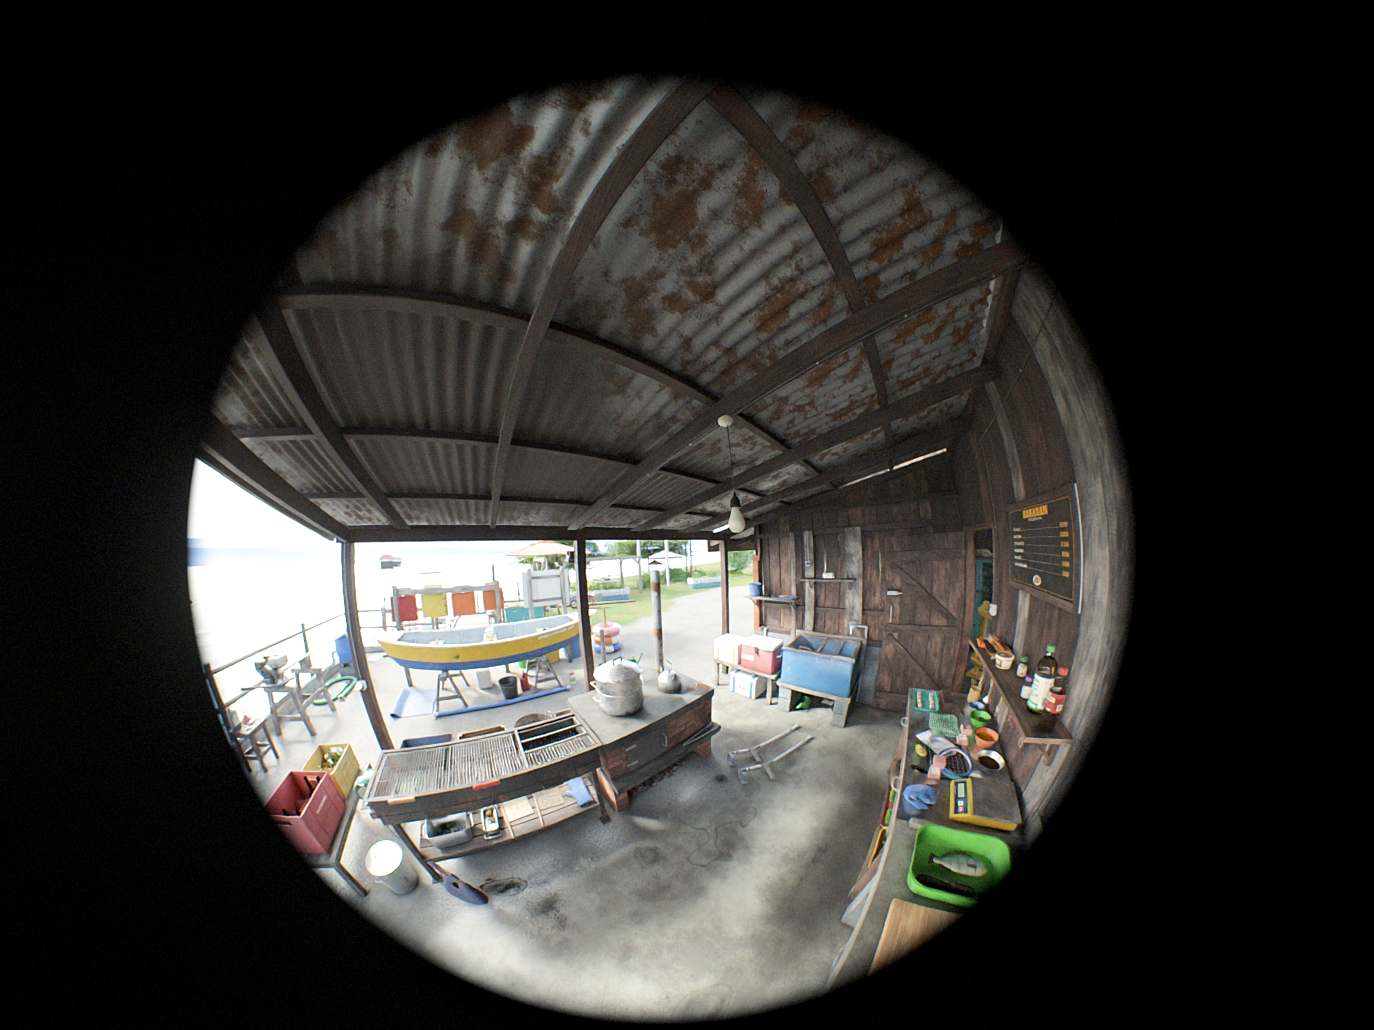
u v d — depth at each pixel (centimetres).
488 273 32.1
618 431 115.4
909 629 179.3
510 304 42.7
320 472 59.0
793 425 125.6
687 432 110.3
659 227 31.0
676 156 14.5
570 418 100.0
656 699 181.0
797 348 65.5
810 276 42.2
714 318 60.6
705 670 374.0
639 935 37.1
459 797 67.1
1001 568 74.0
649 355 73.6
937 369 65.6
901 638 186.1
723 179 19.4
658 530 325.8
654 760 146.8
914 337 52.9
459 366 55.4
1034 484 38.3
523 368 53.9
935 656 154.7
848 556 242.6
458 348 48.9
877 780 108.1
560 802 112.2
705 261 40.7
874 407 106.3
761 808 118.7
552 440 111.9
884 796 91.4
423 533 138.3
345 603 93.0
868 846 61.1
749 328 63.5
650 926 42.4
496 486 114.6
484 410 79.4
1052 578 29.0
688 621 677.6
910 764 62.0
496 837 73.3
